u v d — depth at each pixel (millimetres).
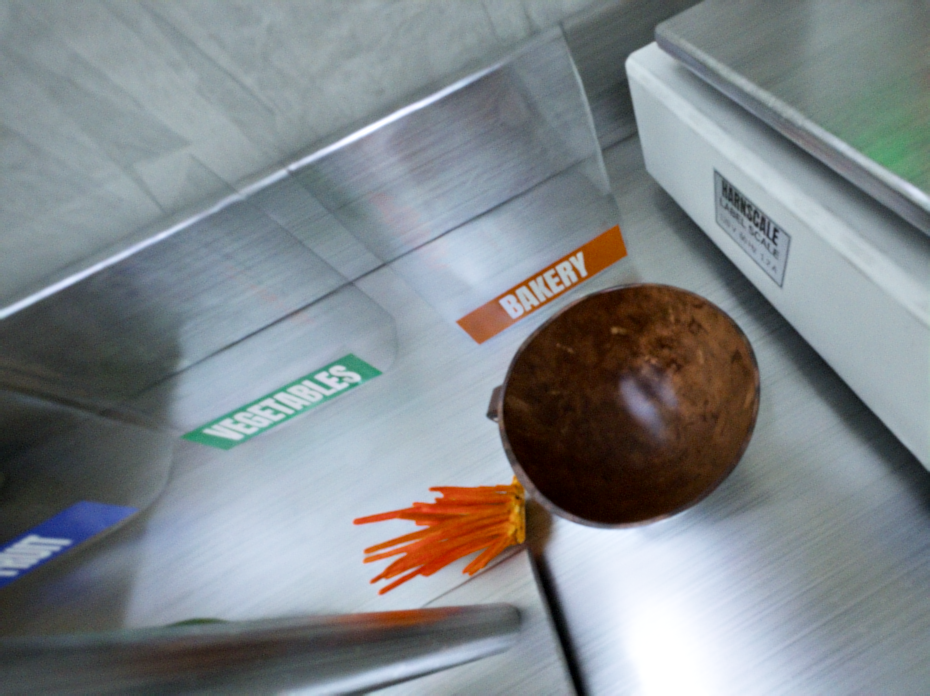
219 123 276
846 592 183
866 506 197
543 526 227
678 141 245
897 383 169
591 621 199
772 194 185
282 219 313
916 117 143
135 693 68
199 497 292
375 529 249
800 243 183
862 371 188
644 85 252
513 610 193
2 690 56
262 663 87
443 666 144
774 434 223
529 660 185
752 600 189
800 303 209
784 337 251
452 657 146
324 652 100
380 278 369
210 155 286
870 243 153
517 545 225
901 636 171
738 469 219
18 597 284
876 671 168
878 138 142
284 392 273
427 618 139
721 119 209
